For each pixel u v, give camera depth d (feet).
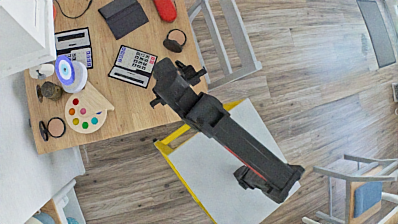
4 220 1.522
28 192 2.199
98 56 2.909
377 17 7.358
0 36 0.983
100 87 2.895
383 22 7.442
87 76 2.868
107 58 2.932
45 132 2.675
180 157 3.034
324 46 6.534
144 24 3.052
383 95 7.083
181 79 1.864
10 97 2.300
